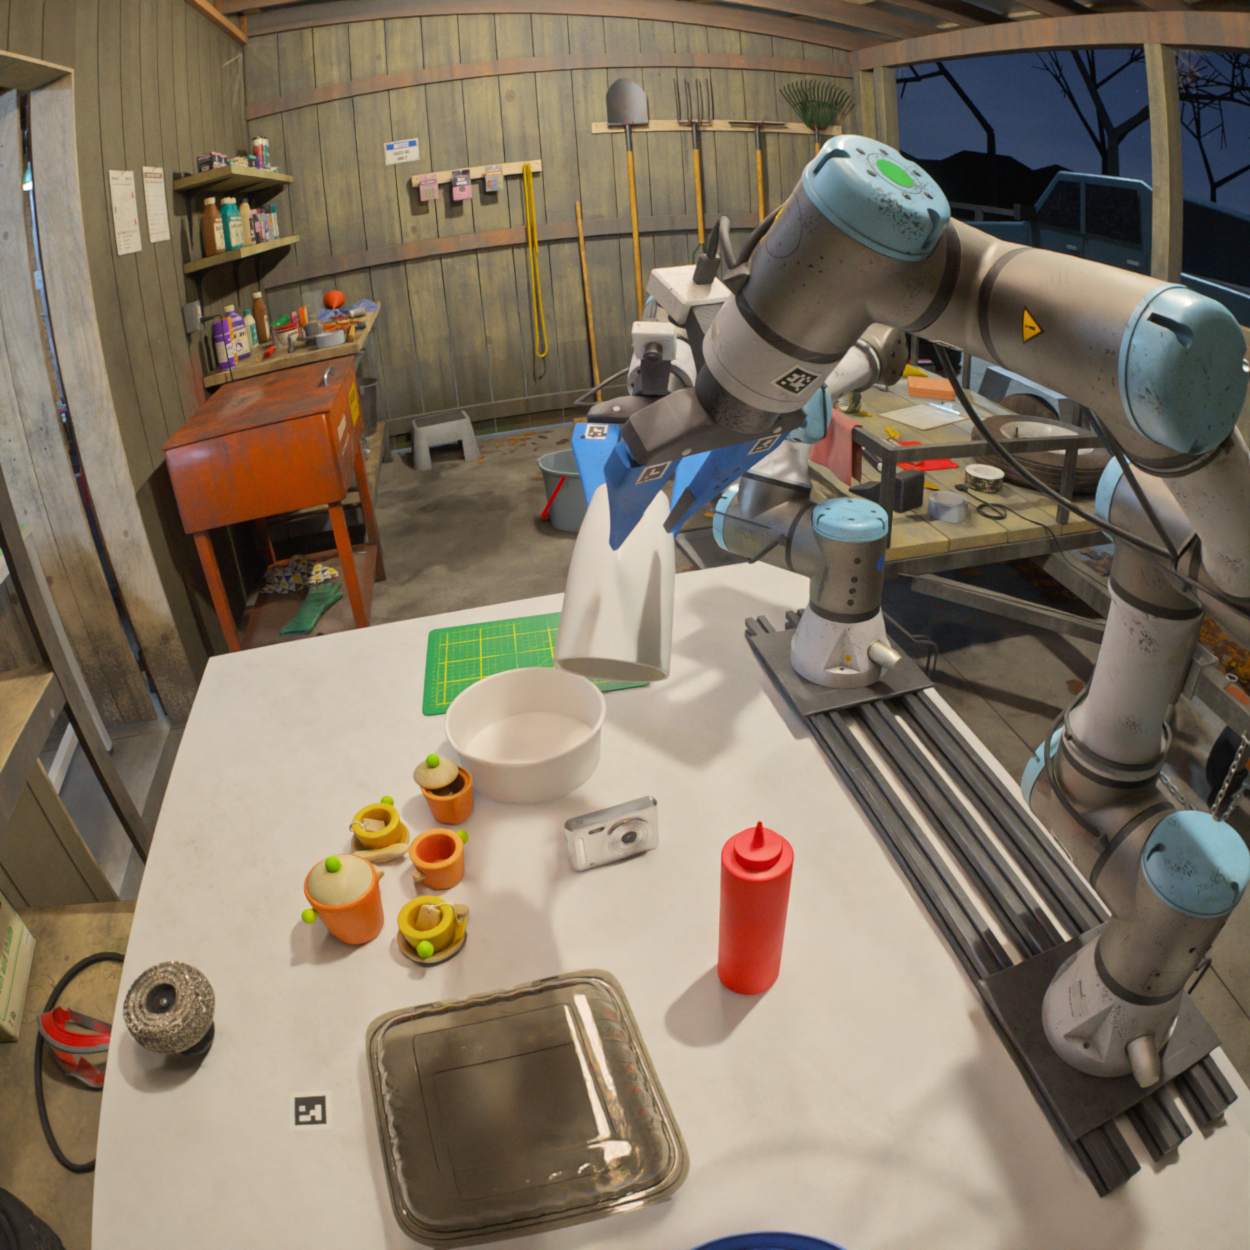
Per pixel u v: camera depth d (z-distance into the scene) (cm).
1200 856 42.8
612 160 383.4
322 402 206.3
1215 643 230.6
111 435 183.4
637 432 41.8
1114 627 47.5
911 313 32.1
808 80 374.8
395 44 321.1
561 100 359.2
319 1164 51.8
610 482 45.1
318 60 314.9
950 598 195.4
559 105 360.6
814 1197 48.6
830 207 28.2
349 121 339.0
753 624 112.5
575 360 439.5
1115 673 48.0
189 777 94.9
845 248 29.2
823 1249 43.2
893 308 31.9
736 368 37.3
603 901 76.7
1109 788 50.1
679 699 104.1
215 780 94.3
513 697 101.2
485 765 86.4
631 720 101.0
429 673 112.2
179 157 224.7
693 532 317.3
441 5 309.1
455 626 122.8
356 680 112.3
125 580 204.9
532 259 394.0
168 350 225.8
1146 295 22.3
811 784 88.8
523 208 388.0
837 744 89.6
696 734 97.9
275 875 80.4
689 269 42.8
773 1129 54.4
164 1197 46.3
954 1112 53.0
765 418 40.9
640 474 44.4
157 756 217.8
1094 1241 39.3
